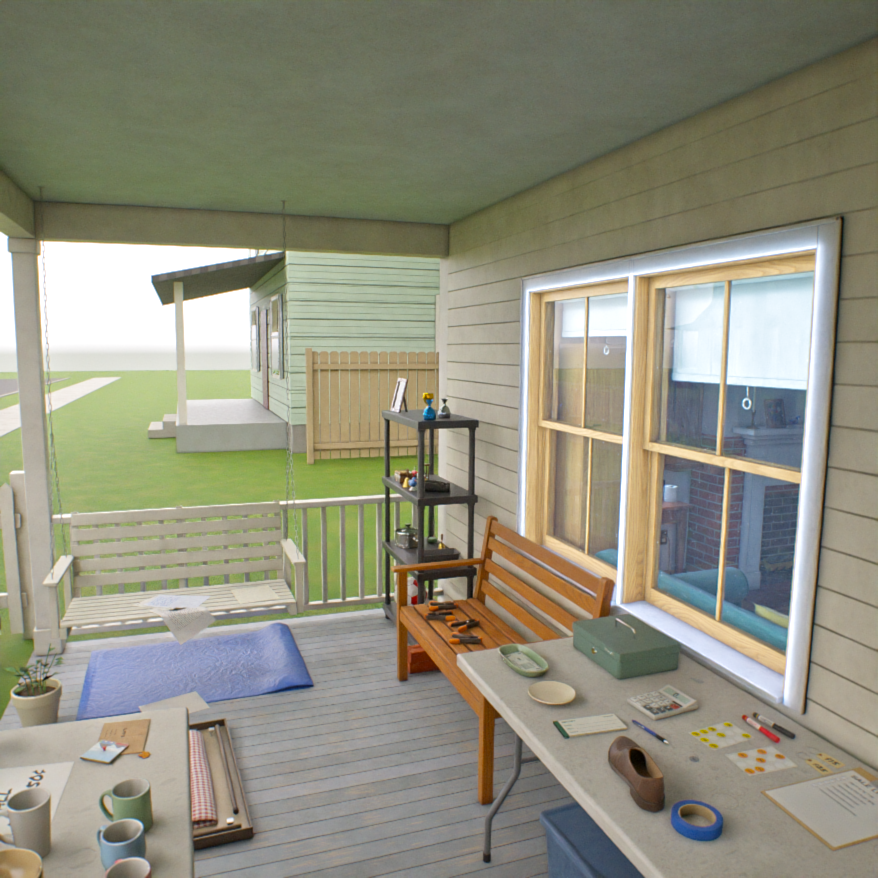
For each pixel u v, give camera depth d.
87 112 2.385
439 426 3.990
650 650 2.327
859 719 1.874
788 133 2.027
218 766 3.040
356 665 4.085
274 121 2.512
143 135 2.662
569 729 1.986
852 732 1.895
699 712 2.090
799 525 2.039
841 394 1.903
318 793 2.884
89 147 2.811
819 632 1.996
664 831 1.560
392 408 4.565
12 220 3.327
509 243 3.806
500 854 2.532
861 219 1.818
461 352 4.519
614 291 2.994
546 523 3.739
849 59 1.820
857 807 1.623
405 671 3.891
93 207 3.937
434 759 3.140
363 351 11.344
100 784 1.711
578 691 2.226
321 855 2.518
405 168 3.184
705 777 1.763
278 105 2.343
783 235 2.051
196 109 2.375
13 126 2.517
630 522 2.874
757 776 1.763
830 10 1.613
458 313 4.543
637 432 2.832
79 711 3.497
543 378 3.628
